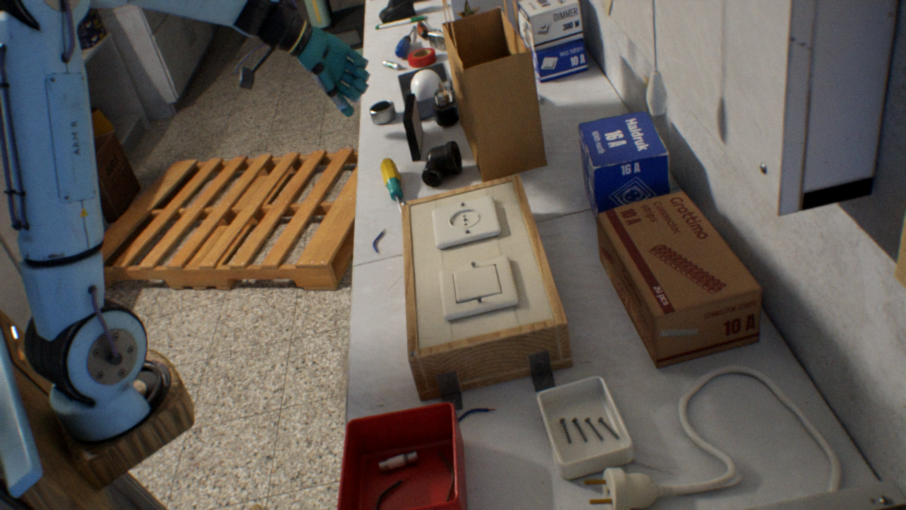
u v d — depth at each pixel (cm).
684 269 73.6
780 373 68.9
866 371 57.4
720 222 84.6
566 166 107.6
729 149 58.5
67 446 96.8
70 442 97.3
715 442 64.6
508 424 71.7
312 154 322.4
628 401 70.5
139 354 96.1
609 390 72.1
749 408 66.6
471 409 73.9
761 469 61.5
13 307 253.8
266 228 279.5
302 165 315.9
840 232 57.1
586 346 77.6
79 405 93.2
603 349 76.7
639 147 89.3
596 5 126.0
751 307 70.0
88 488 92.2
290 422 209.9
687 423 65.9
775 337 72.5
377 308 91.2
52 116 83.7
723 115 58.3
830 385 64.3
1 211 257.7
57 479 83.9
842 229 56.7
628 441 64.2
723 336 71.5
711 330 70.9
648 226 80.6
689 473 62.8
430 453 70.7
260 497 190.7
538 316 74.4
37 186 85.0
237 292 269.9
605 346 77.0
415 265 86.6
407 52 161.6
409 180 115.3
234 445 207.9
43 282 87.6
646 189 89.4
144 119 423.9
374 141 129.6
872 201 51.7
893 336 52.5
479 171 112.1
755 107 51.8
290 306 255.1
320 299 254.2
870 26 44.8
